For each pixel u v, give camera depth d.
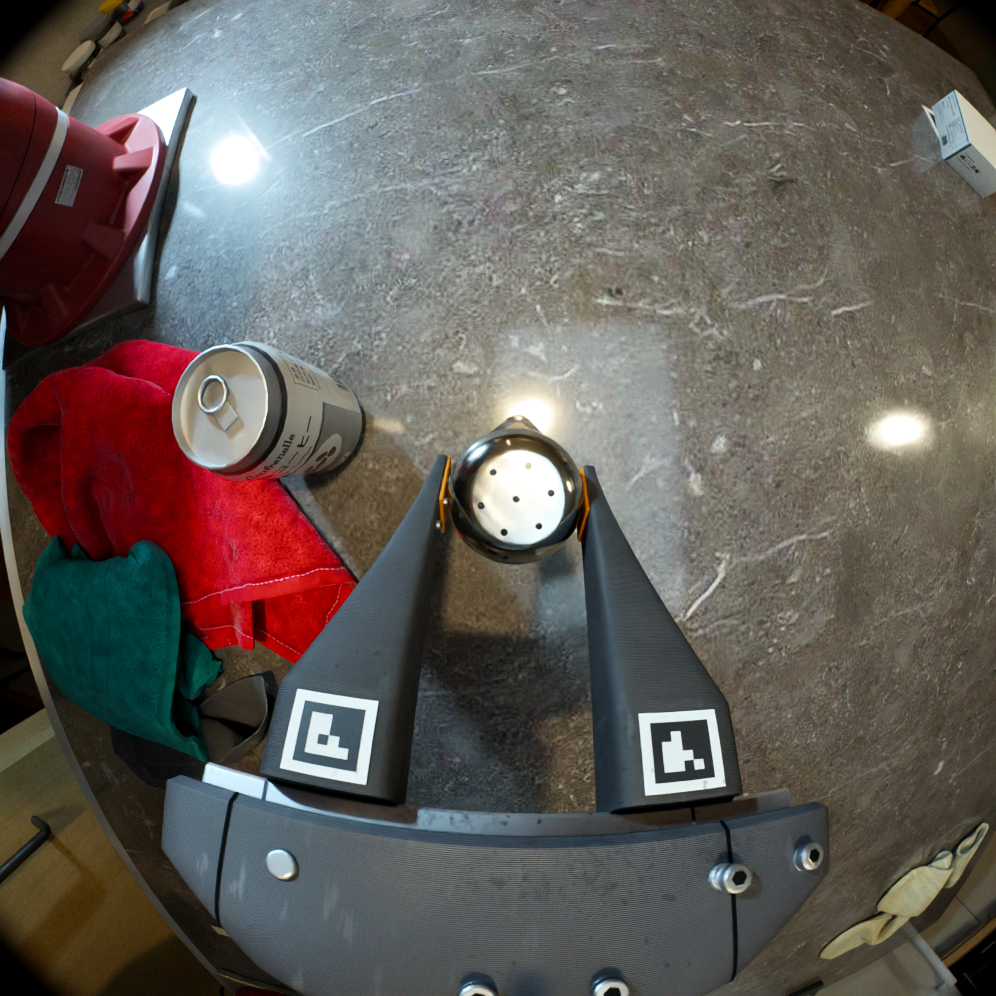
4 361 0.217
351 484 0.246
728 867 0.058
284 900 0.052
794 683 0.262
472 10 0.213
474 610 0.253
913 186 0.228
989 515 0.255
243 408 0.142
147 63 0.203
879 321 0.240
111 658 0.194
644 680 0.096
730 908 0.054
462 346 0.240
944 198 0.228
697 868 0.061
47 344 0.216
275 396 0.143
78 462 0.181
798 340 0.241
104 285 0.212
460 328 0.239
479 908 0.056
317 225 0.231
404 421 0.243
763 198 0.232
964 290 0.237
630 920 0.054
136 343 0.211
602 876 0.061
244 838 0.058
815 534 0.252
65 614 0.189
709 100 0.224
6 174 0.097
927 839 0.292
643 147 0.229
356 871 0.058
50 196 0.141
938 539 0.255
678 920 0.054
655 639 0.104
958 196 0.227
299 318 0.237
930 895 0.264
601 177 0.231
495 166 0.230
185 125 0.217
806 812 0.067
